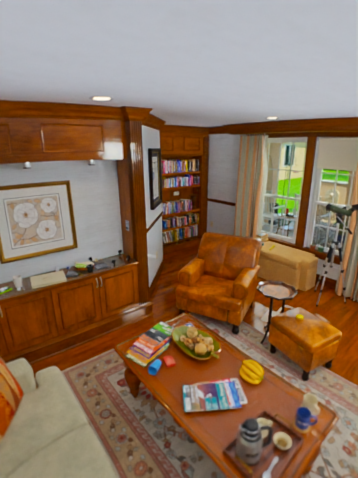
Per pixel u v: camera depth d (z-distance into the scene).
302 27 0.877
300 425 1.516
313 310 3.664
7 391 1.565
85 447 1.484
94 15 0.800
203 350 2.079
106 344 3.033
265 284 3.127
